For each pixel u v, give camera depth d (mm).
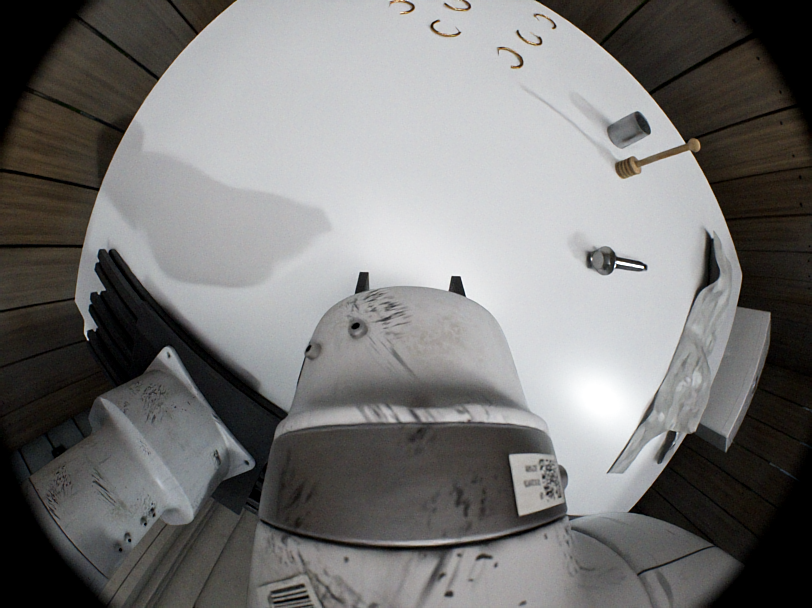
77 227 247
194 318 192
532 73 186
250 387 201
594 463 233
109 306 171
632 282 212
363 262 196
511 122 191
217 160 180
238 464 165
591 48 182
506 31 179
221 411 165
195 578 237
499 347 76
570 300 208
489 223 198
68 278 252
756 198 168
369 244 195
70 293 267
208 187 182
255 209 187
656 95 249
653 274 213
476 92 187
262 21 161
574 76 187
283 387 202
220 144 178
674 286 217
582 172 198
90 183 242
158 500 79
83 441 52
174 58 265
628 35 177
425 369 61
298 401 62
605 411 224
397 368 61
